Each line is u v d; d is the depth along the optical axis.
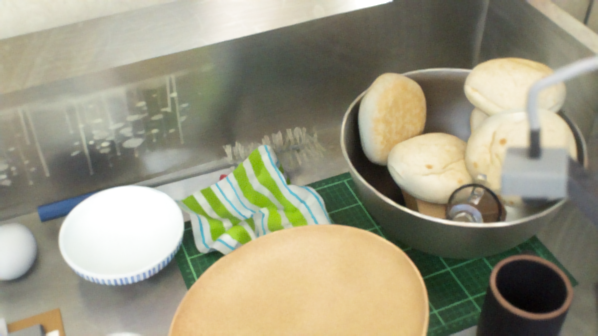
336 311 0.810
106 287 0.904
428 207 0.895
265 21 0.967
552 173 0.403
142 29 0.925
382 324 0.771
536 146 0.416
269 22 0.968
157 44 0.927
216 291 0.849
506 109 0.881
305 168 1.059
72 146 0.961
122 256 0.924
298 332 0.802
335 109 1.107
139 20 0.925
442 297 0.878
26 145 0.932
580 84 0.951
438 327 0.846
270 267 0.869
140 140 0.999
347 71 1.068
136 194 0.963
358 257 0.841
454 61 1.143
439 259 0.922
